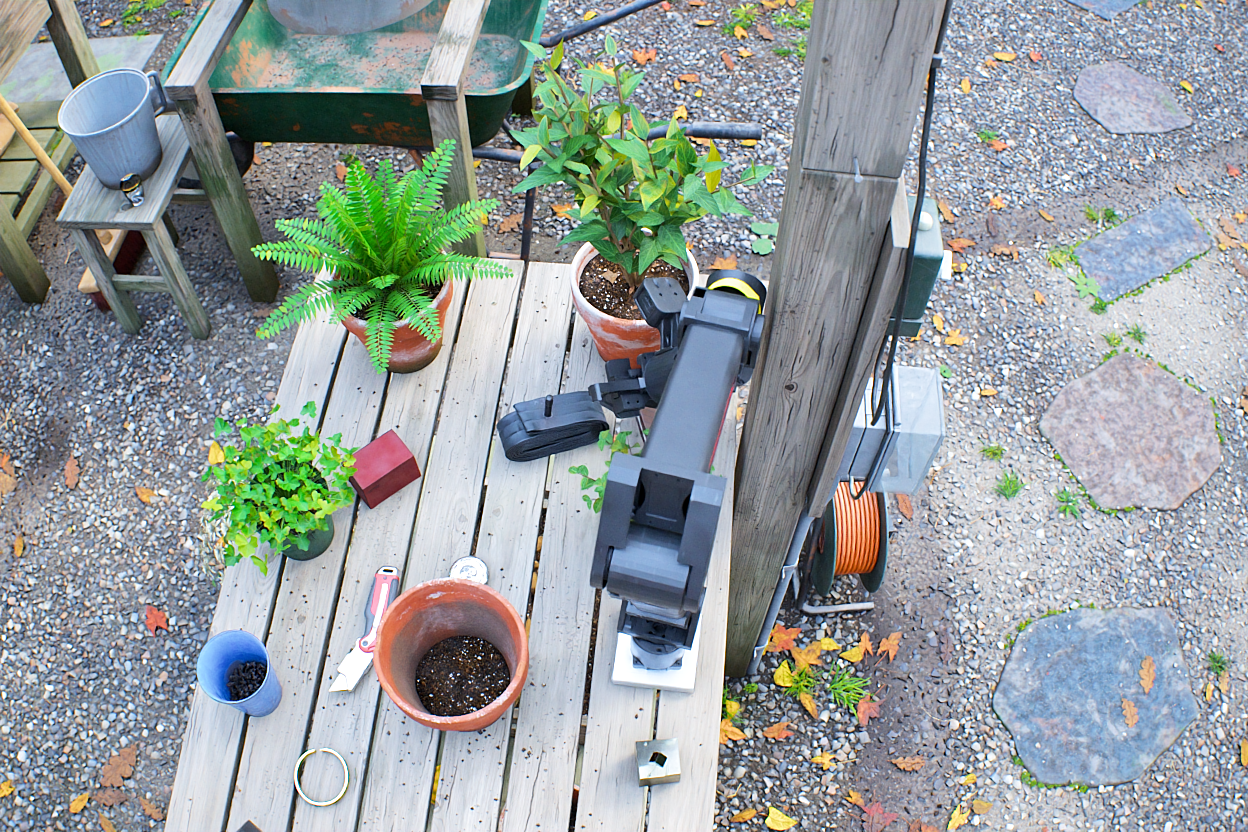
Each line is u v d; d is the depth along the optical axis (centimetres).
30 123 256.4
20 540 208.3
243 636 106.1
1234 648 191.6
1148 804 174.5
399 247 119.9
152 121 204.3
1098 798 176.2
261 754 107.0
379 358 132.6
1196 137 283.4
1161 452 219.4
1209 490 214.1
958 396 229.1
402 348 128.8
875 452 123.6
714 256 252.9
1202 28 319.3
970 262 251.8
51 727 184.5
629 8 238.5
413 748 108.0
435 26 245.4
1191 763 178.5
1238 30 320.1
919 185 83.6
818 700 191.0
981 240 256.3
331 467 111.7
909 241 87.3
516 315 143.7
